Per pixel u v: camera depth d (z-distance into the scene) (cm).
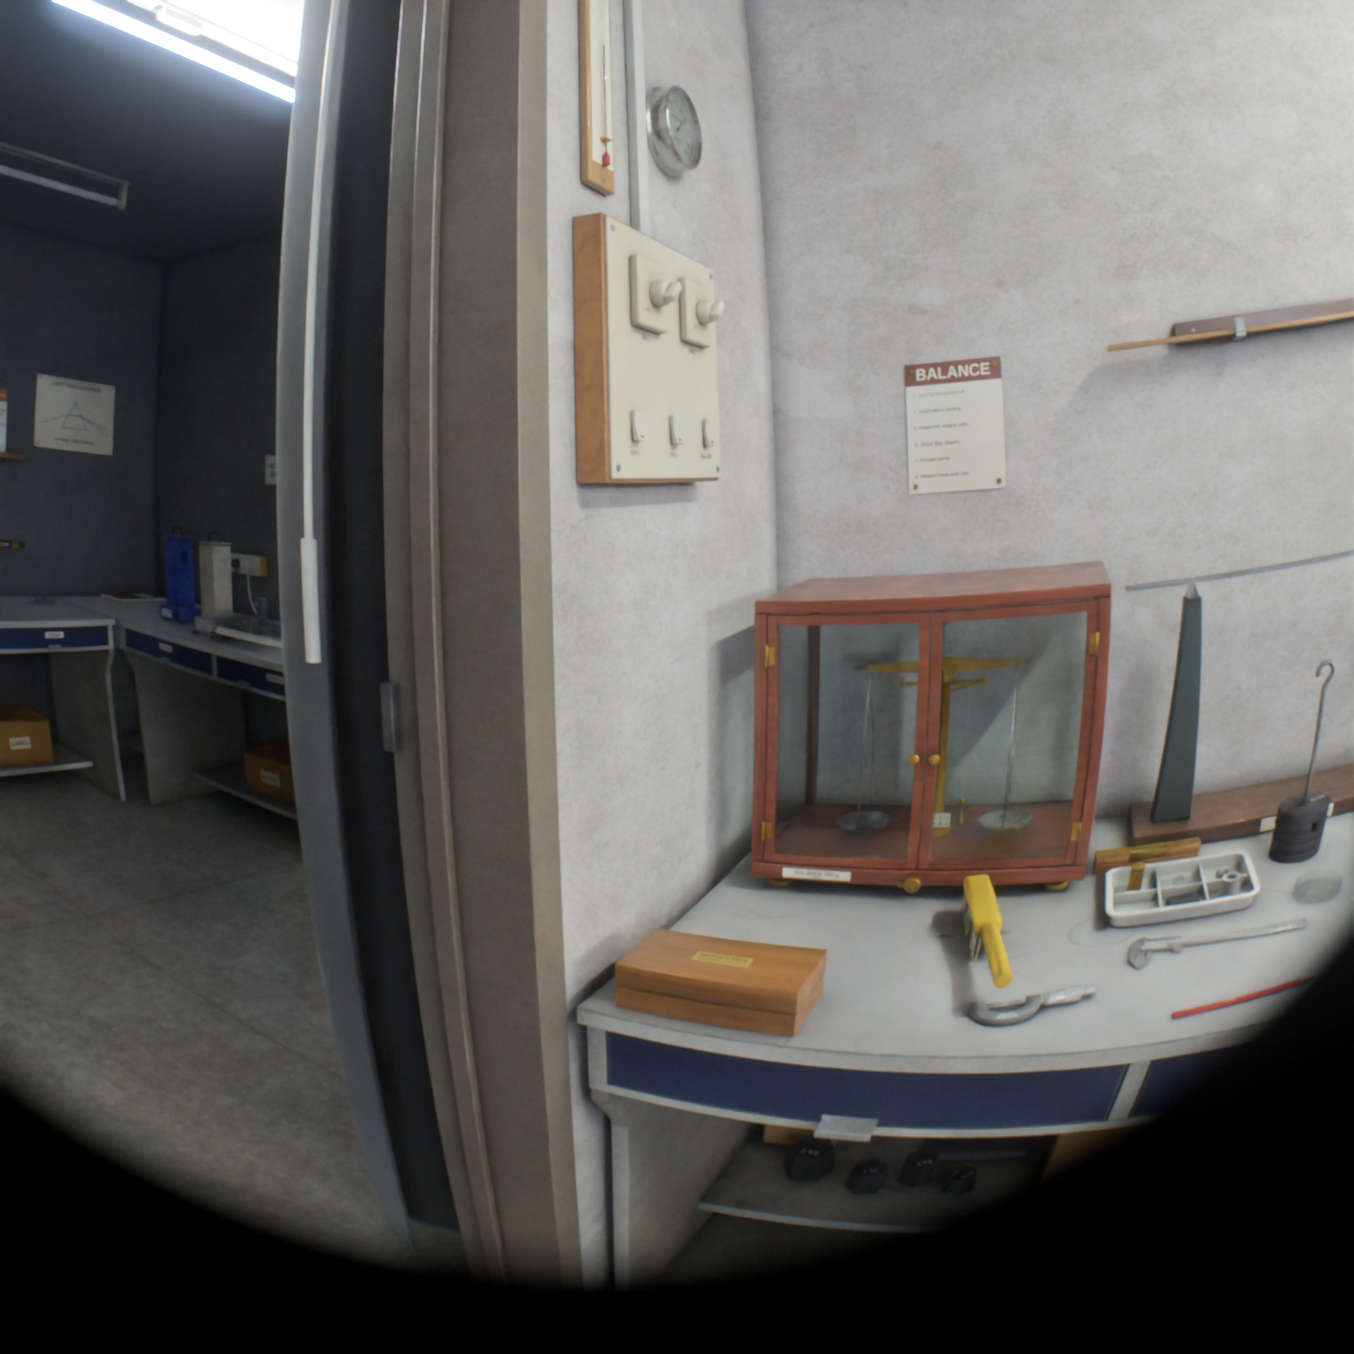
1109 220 118.2
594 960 77.2
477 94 87.1
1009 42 129.4
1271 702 91.9
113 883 207.9
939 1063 52.5
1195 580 94.0
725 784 110.8
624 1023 67.6
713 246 125.0
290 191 111.2
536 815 72.5
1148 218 115.1
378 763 94.2
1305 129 102.4
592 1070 69.5
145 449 391.6
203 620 289.0
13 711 284.1
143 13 187.7
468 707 76.5
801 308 140.4
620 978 70.8
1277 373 101.4
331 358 106.5
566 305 88.7
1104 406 114.8
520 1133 64.4
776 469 138.1
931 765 92.1
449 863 73.6
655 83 114.2
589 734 82.8
